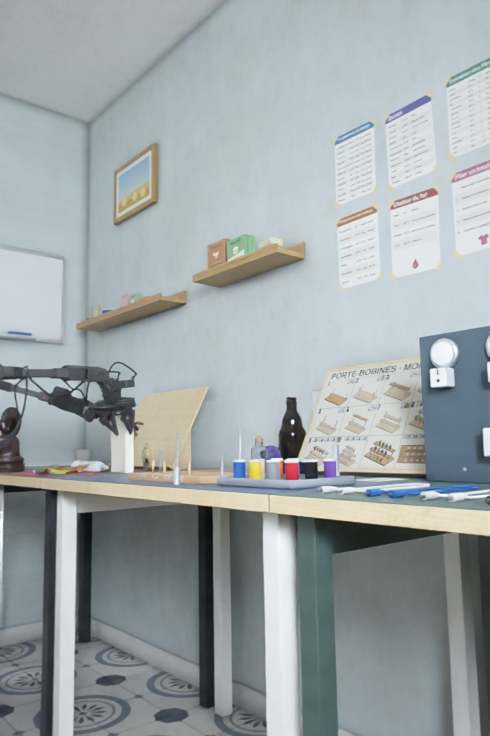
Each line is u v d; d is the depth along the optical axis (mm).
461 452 1192
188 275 2433
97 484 1466
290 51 2055
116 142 2986
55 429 2957
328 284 1854
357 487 1111
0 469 2184
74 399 2138
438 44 1611
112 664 2446
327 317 1849
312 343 1889
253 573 2027
